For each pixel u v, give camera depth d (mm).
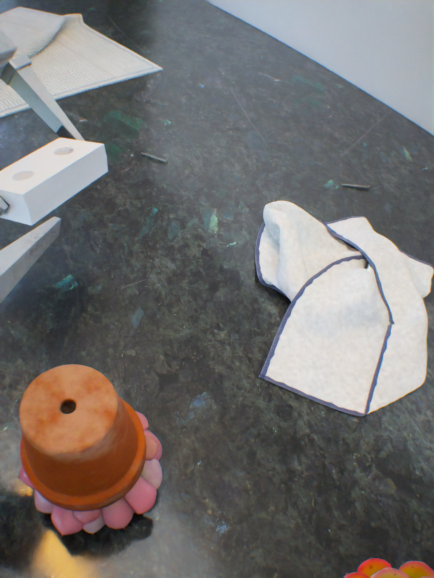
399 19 744
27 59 435
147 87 754
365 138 734
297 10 905
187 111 716
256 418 396
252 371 426
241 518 339
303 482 363
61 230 512
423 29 718
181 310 461
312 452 381
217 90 776
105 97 717
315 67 901
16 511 319
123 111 694
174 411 390
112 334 433
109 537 317
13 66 423
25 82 429
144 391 399
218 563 315
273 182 619
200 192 586
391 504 357
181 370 417
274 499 351
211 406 398
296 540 332
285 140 694
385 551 332
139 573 304
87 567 302
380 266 501
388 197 634
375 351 448
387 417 410
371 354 447
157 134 662
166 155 630
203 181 601
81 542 312
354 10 805
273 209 512
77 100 702
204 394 405
